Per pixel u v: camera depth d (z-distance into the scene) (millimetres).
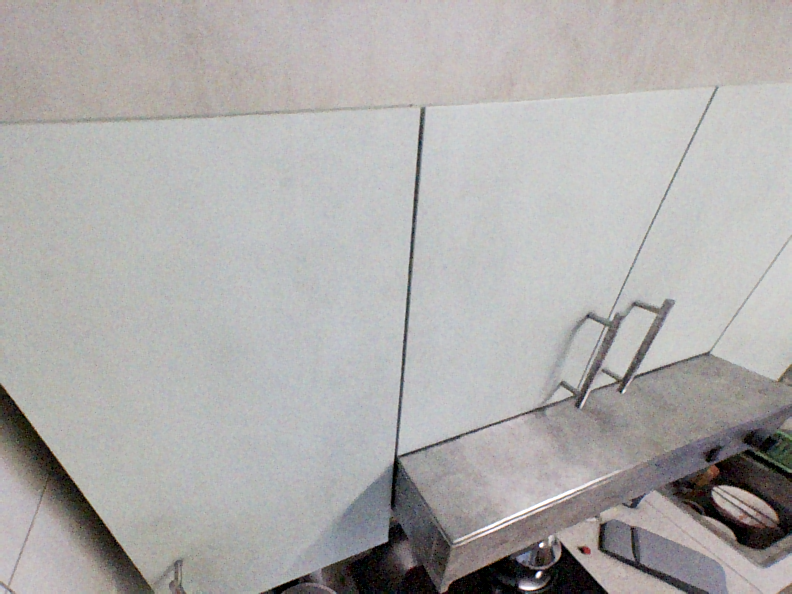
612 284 503
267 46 488
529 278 440
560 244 428
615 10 628
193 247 288
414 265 371
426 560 525
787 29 775
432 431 536
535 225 399
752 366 843
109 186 248
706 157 436
